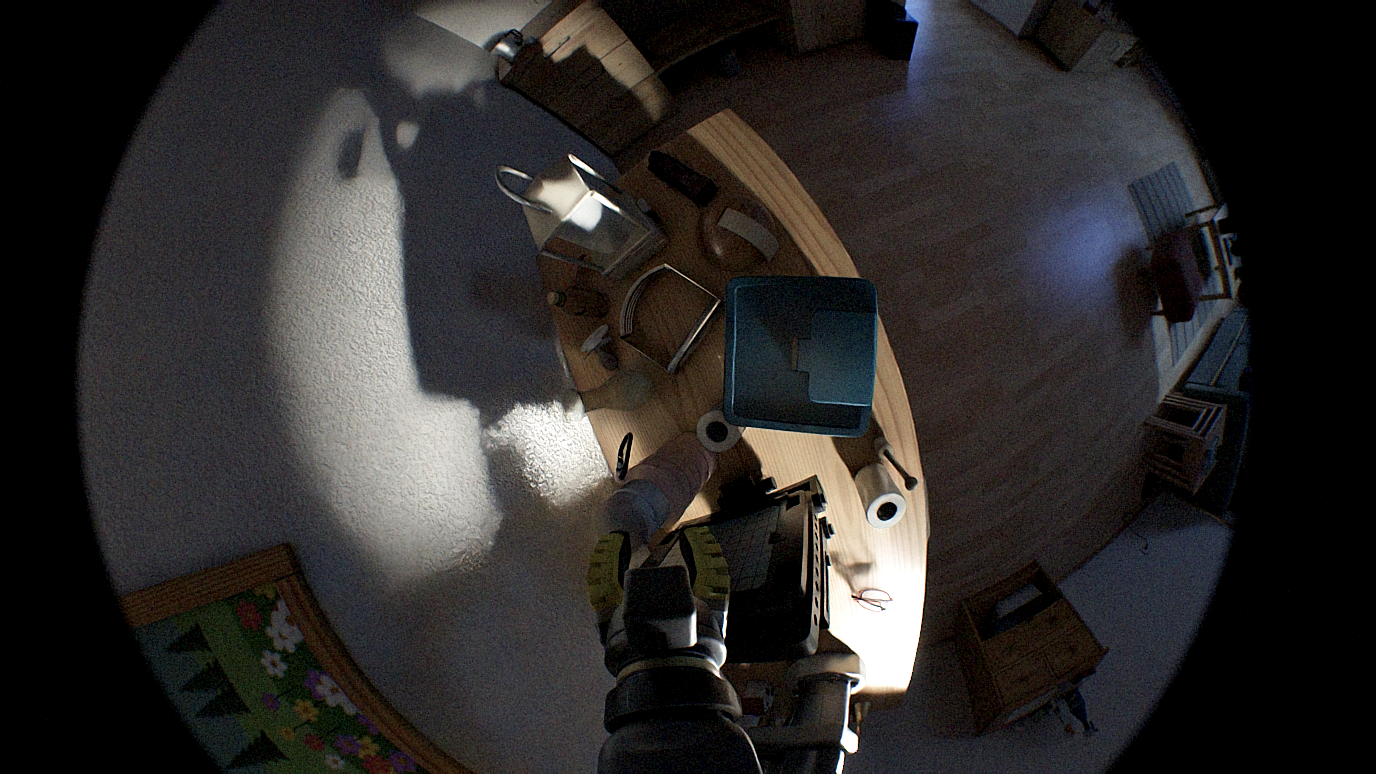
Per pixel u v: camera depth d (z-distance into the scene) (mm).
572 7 295
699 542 148
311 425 102
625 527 228
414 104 210
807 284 164
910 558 222
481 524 228
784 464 301
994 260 508
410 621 111
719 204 250
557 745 112
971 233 548
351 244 154
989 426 617
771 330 182
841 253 239
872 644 238
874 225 789
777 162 248
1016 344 504
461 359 279
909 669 188
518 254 422
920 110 469
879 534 246
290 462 74
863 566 256
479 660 138
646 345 367
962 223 562
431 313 254
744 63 812
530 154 556
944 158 507
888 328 841
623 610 62
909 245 730
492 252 369
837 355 160
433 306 259
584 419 431
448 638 130
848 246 865
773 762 127
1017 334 495
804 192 243
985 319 591
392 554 133
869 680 229
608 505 215
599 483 402
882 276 819
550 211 202
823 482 280
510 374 339
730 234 251
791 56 678
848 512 267
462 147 337
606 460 429
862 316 148
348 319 154
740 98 898
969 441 678
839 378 161
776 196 260
